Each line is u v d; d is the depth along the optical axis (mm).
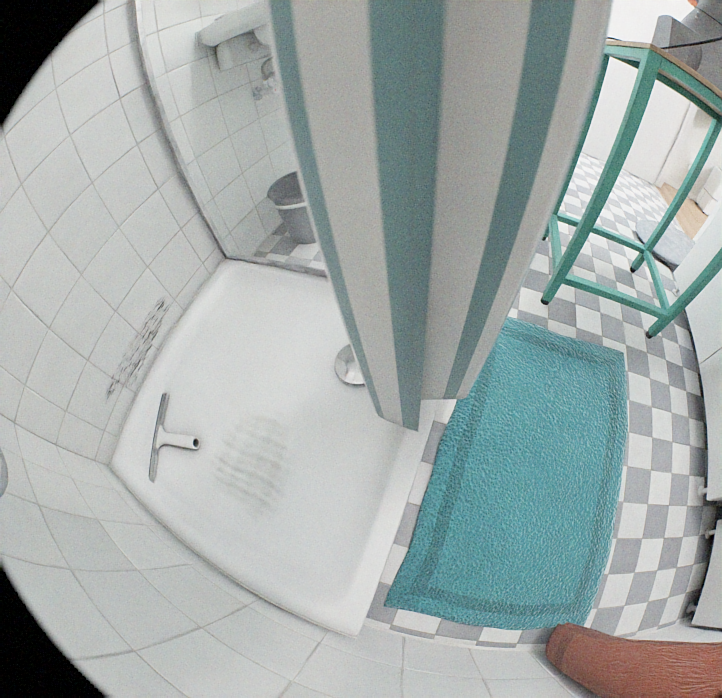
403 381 316
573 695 155
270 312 735
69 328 319
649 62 195
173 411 579
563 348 756
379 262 171
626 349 775
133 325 526
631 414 666
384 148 106
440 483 584
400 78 76
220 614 245
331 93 86
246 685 117
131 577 177
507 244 208
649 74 217
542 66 90
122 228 409
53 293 255
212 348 675
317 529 478
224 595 308
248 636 227
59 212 209
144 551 267
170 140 413
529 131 127
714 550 346
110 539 214
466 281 249
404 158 108
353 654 289
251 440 562
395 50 66
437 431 656
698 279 539
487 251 216
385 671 255
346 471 542
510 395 691
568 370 727
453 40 84
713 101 169
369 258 171
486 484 586
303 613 359
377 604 450
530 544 511
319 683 180
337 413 604
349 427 589
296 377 643
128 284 480
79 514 188
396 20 54
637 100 277
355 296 211
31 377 207
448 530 532
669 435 624
